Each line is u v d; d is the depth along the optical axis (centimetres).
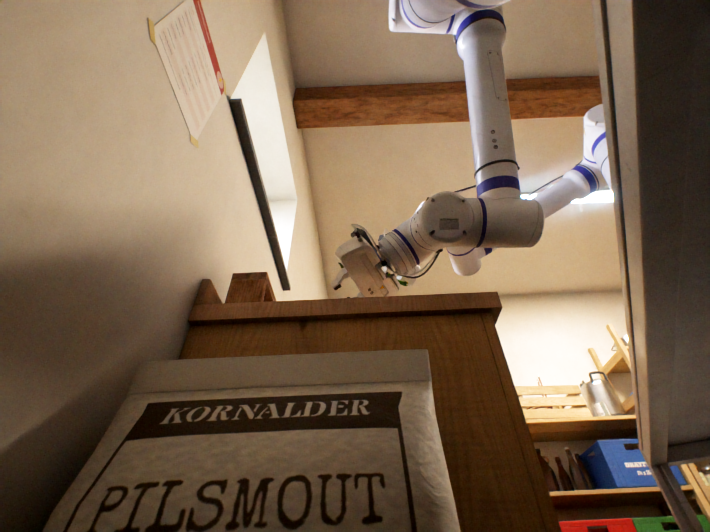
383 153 246.8
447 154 249.0
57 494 41.3
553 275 341.8
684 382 68.5
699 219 39.8
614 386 295.1
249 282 84.0
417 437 40.3
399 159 250.5
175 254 69.5
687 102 26.7
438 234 69.1
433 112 209.8
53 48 43.4
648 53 24.2
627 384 296.0
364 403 44.5
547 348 319.7
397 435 40.0
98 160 50.1
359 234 79.5
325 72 209.4
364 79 212.8
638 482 217.5
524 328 334.1
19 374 37.4
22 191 38.6
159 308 63.4
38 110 41.0
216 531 31.4
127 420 44.0
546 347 320.4
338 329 72.2
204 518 32.1
